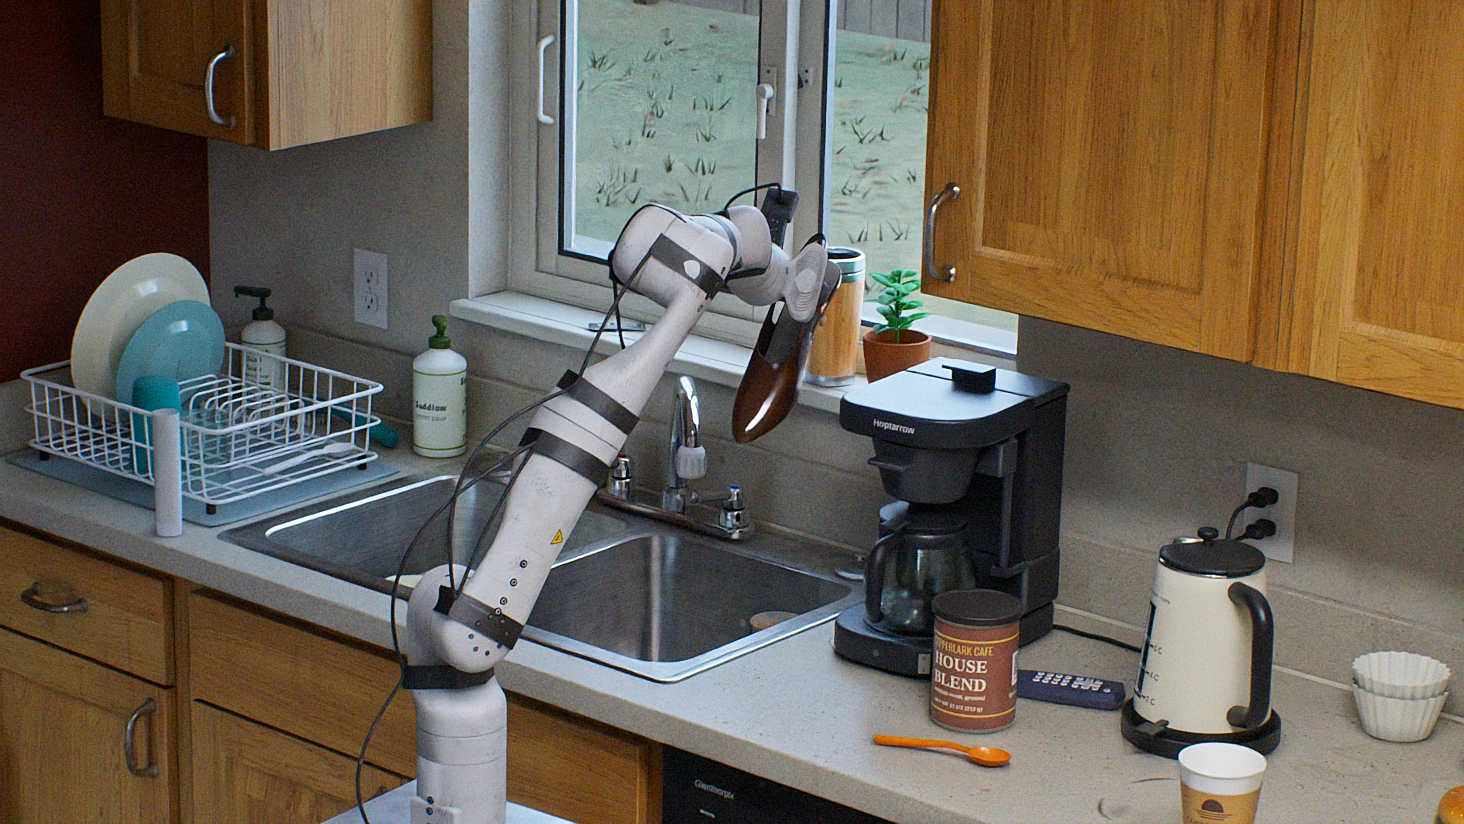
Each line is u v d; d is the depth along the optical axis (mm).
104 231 4852
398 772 4053
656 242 3249
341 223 4820
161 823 4385
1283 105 3392
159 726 4345
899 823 3510
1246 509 3896
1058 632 3997
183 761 4359
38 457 4567
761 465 4357
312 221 4860
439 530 4543
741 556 4251
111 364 4569
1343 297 3371
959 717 3664
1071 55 3526
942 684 3669
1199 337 3494
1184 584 3582
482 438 4691
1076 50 3521
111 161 4835
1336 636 3831
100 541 4309
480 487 4539
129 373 4532
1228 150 3422
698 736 3676
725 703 3737
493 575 3223
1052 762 3592
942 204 3678
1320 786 3547
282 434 4700
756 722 3683
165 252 4954
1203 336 3489
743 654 3888
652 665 3843
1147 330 3534
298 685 4142
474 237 4664
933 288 3710
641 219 3262
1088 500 4048
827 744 3626
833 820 3602
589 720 3844
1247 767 3355
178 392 4438
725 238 3451
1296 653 3872
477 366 4697
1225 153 3425
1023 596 3911
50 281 4790
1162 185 3485
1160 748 3612
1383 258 3333
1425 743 3676
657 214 3268
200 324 4599
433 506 4528
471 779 3281
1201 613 3577
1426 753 3647
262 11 4368
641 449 4492
